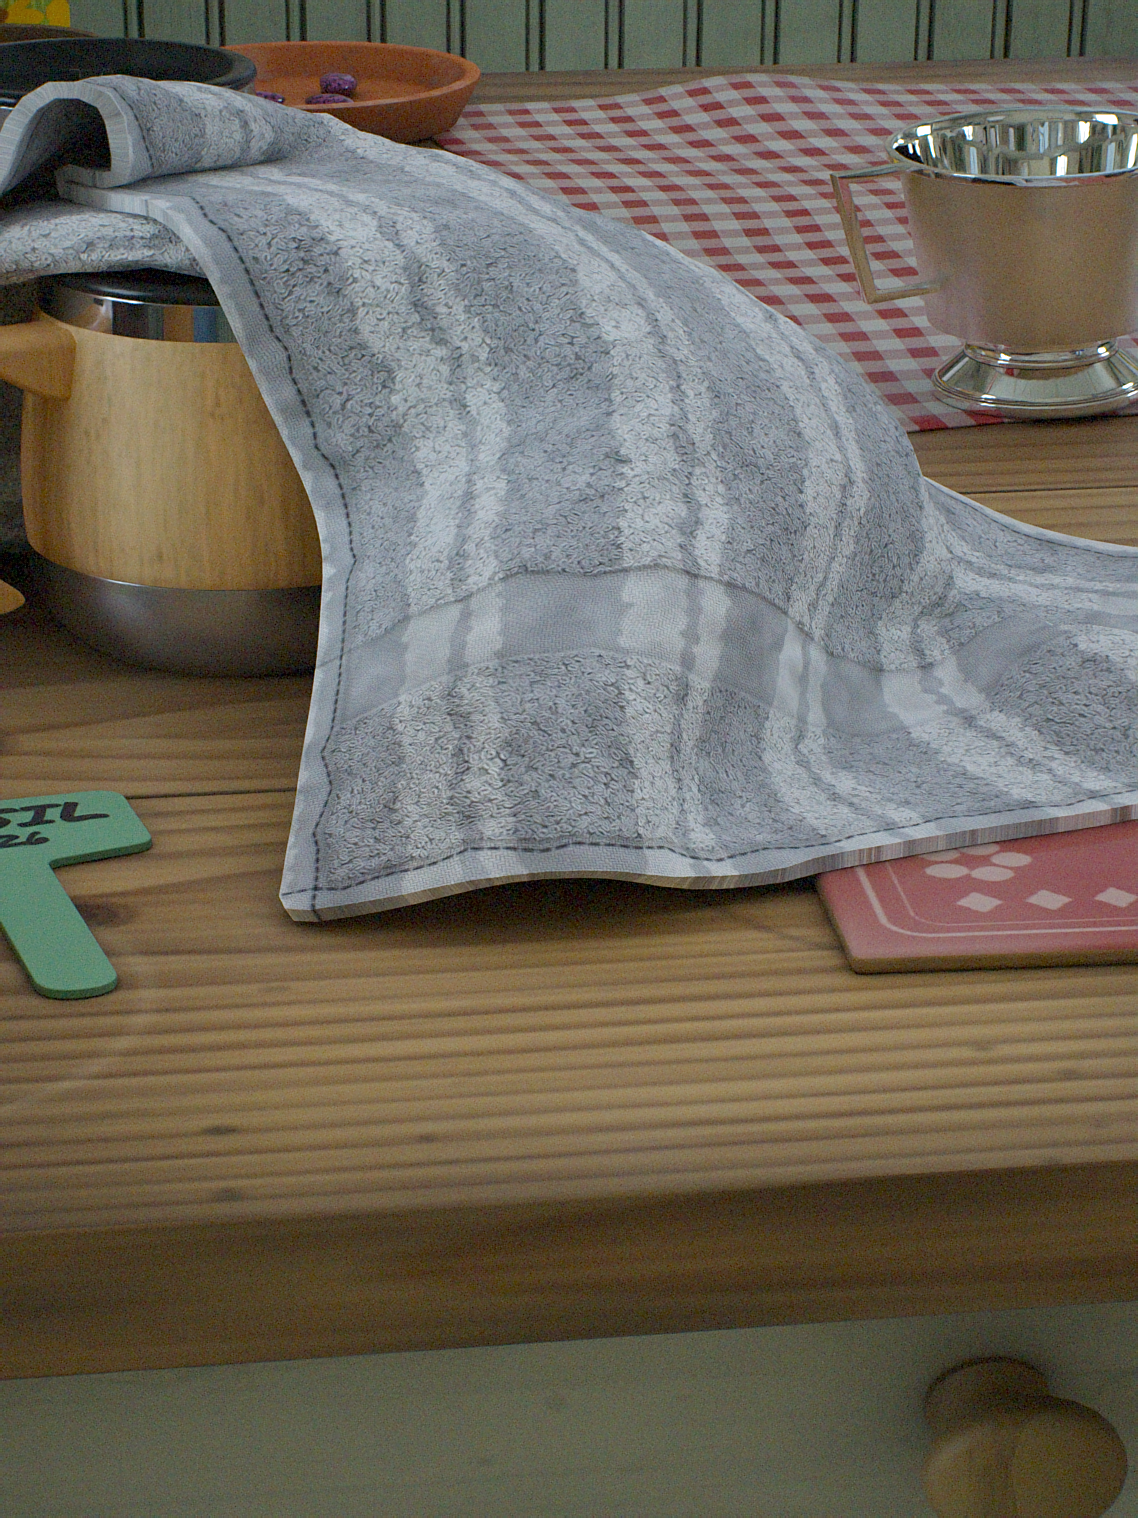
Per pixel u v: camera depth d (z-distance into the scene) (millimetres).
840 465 849
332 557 840
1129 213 1043
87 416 863
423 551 813
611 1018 730
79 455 868
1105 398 1074
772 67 1499
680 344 839
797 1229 676
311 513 865
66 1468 739
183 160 877
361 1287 669
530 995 739
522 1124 690
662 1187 669
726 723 800
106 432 862
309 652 885
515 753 767
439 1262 669
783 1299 683
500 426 834
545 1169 675
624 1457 757
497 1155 679
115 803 818
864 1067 711
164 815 819
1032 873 781
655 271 869
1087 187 1033
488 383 836
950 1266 684
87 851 795
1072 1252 687
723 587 803
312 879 769
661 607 793
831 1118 693
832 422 858
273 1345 672
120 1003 735
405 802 772
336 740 795
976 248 1049
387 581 819
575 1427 752
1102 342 1080
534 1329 678
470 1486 755
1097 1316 757
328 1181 670
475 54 3134
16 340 855
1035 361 1074
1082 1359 761
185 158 877
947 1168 676
